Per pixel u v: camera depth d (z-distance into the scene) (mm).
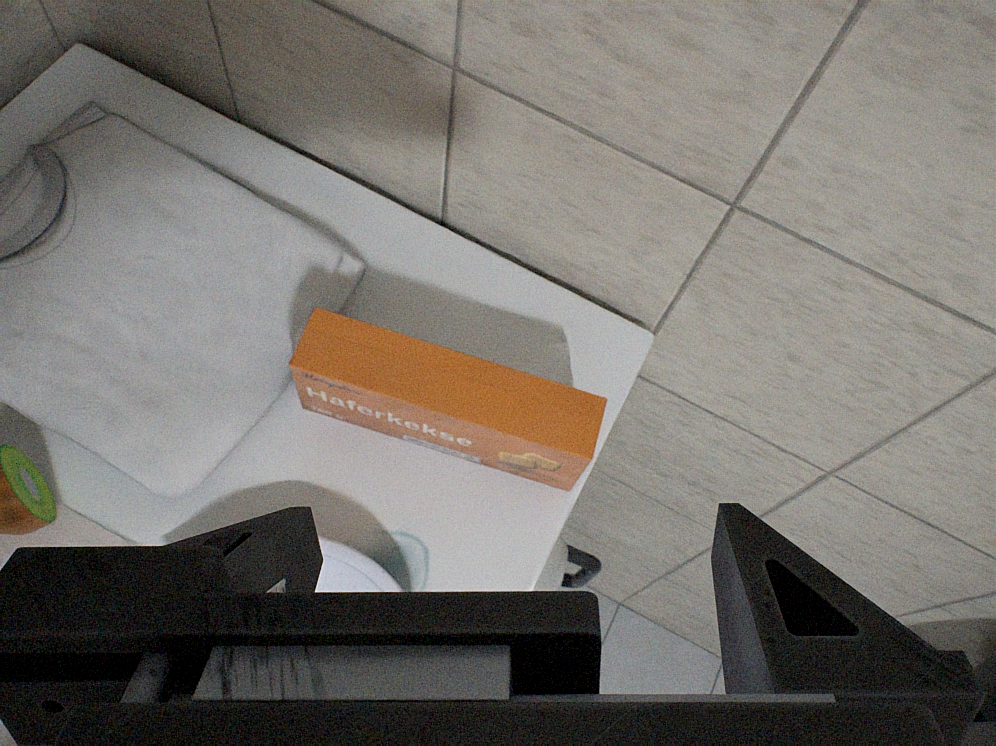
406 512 543
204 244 593
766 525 155
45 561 117
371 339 510
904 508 698
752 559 147
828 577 143
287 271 588
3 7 647
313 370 496
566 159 536
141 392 537
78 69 659
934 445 605
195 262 587
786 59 402
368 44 534
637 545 1100
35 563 117
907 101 390
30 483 491
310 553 164
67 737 94
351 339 509
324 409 551
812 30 383
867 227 465
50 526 507
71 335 550
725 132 456
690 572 1090
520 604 108
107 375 540
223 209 604
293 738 92
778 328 577
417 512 544
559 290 633
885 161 423
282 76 606
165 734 93
